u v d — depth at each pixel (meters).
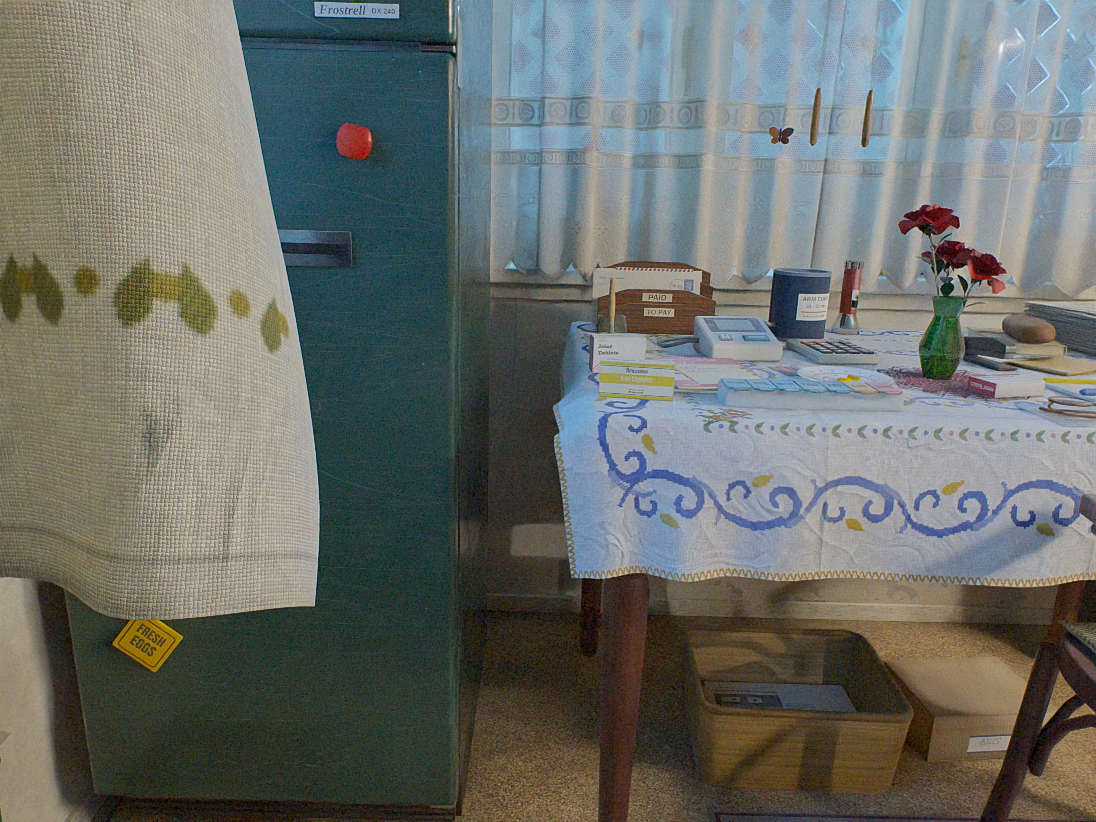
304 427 0.183
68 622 1.276
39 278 0.152
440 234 1.002
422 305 1.026
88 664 1.168
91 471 0.152
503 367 1.895
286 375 0.175
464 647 1.308
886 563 1.017
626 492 1.002
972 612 2.047
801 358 1.384
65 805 1.280
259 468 0.162
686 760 1.522
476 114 1.256
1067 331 1.561
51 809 1.242
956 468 0.986
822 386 1.048
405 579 1.129
